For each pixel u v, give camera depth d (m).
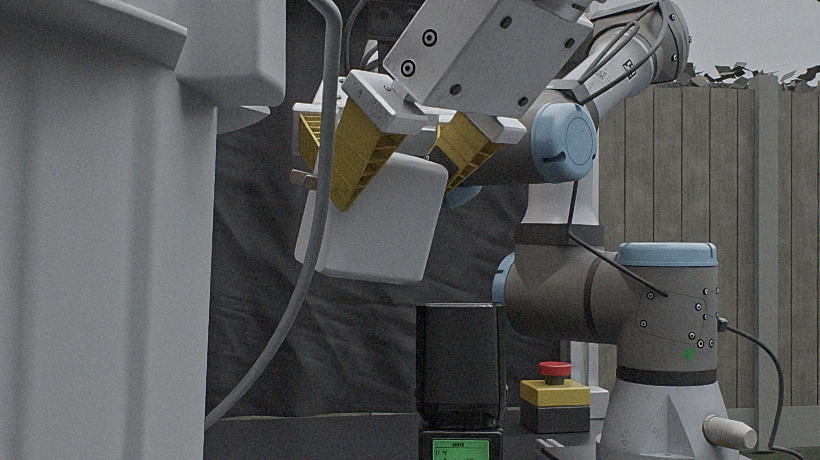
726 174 4.590
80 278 0.121
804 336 4.672
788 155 4.654
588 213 0.941
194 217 0.160
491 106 0.497
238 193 1.244
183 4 0.147
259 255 1.248
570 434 1.137
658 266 0.840
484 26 0.430
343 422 1.207
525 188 1.311
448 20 0.438
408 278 0.531
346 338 1.269
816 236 4.684
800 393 4.668
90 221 0.123
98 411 0.127
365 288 1.272
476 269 1.308
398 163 0.508
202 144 0.164
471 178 0.791
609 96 0.813
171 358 0.150
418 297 1.276
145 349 0.139
